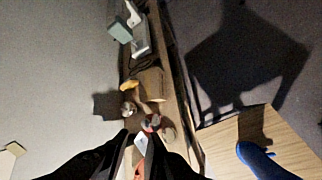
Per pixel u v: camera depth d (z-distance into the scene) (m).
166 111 0.519
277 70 0.927
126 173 0.551
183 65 1.420
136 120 0.603
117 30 0.460
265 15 1.073
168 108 0.517
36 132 0.326
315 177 0.365
